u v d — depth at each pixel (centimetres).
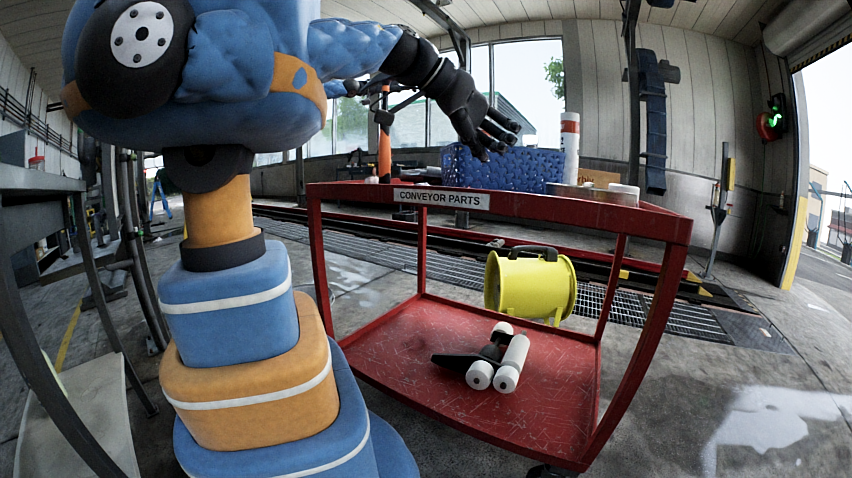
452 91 32.5
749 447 30.4
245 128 19.4
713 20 134.9
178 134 16.5
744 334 91.3
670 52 224.8
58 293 101.5
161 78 8.7
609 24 266.2
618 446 60.0
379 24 23.7
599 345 83.4
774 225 156.3
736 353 79.6
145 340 95.6
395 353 89.2
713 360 82.6
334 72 21.8
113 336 47.6
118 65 5.6
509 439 51.6
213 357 25.1
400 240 307.0
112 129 11.3
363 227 351.4
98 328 87.9
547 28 325.0
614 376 93.5
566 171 61.2
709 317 121.7
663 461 47.4
